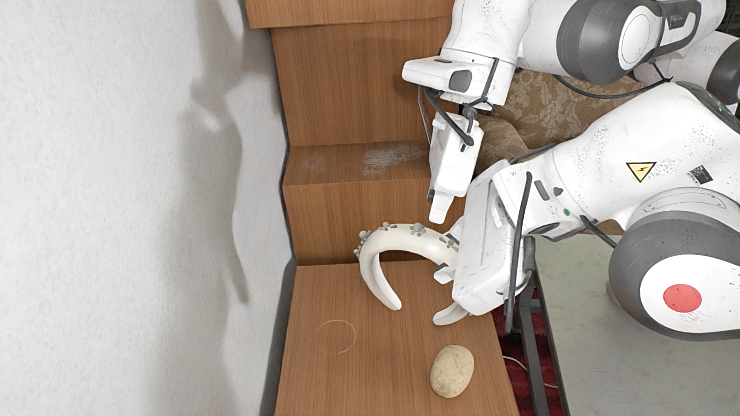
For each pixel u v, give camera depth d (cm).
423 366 90.3
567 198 45.2
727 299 33.6
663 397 101.7
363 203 114.0
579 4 50.8
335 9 87.1
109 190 42.0
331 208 114.7
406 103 117.5
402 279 108.2
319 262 125.5
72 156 37.2
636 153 41.0
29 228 32.2
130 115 46.3
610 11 48.7
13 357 30.3
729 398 100.8
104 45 42.5
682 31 58.9
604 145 42.7
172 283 53.6
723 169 40.3
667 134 39.5
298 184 110.7
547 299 124.3
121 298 43.0
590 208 44.9
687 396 101.6
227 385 69.9
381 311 101.3
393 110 118.6
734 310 33.8
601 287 126.5
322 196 112.5
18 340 30.8
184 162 58.7
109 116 42.7
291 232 119.2
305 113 118.7
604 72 51.6
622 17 48.6
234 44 82.7
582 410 100.5
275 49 109.0
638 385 104.2
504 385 86.4
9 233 30.5
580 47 50.4
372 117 119.7
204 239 63.9
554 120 205.5
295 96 115.9
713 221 35.2
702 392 102.1
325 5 86.7
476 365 89.9
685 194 40.8
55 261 34.6
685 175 41.1
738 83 73.2
